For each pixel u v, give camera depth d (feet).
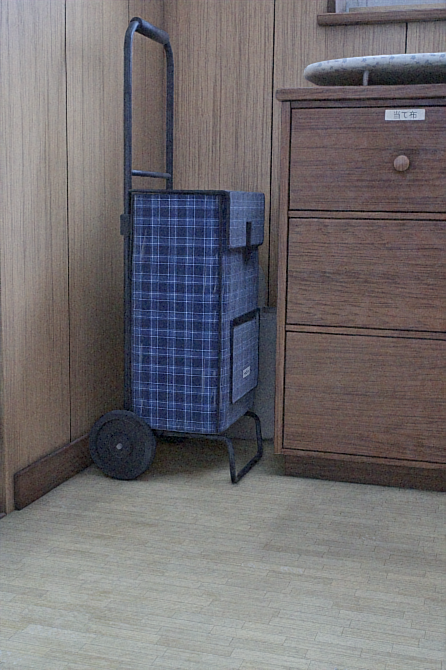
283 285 5.857
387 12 6.646
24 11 5.144
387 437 5.795
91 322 6.262
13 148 5.112
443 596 4.259
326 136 5.639
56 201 5.655
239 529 5.097
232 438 7.071
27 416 5.450
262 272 7.227
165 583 4.360
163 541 4.901
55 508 5.403
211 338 5.666
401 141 5.508
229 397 5.841
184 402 5.772
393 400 5.750
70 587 4.300
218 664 3.601
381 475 5.913
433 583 4.404
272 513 5.369
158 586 4.325
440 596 4.258
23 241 5.282
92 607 4.091
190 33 7.207
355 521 5.253
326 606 4.135
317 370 5.870
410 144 5.495
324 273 5.766
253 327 6.268
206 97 7.242
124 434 5.917
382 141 5.542
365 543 4.913
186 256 5.637
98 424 5.947
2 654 3.656
